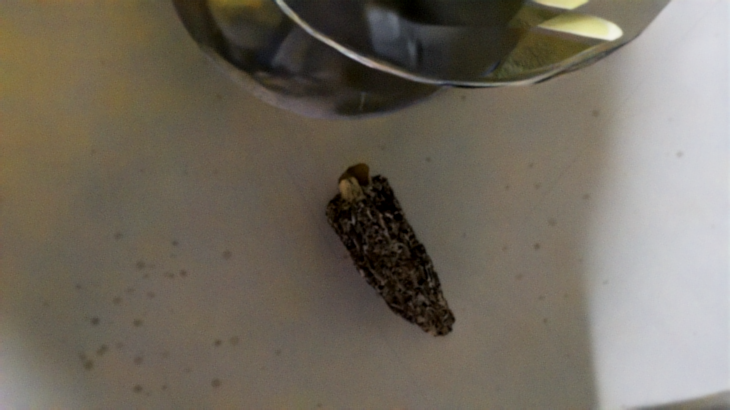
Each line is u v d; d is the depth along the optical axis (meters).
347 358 0.301
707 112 0.321
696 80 0.318
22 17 0.262
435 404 0.311
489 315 0.311
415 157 0.297
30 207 0.270
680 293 0.329
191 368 0.289
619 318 0.324
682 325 0.331
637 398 0.330
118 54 0.270
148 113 0.275
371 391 0.305
